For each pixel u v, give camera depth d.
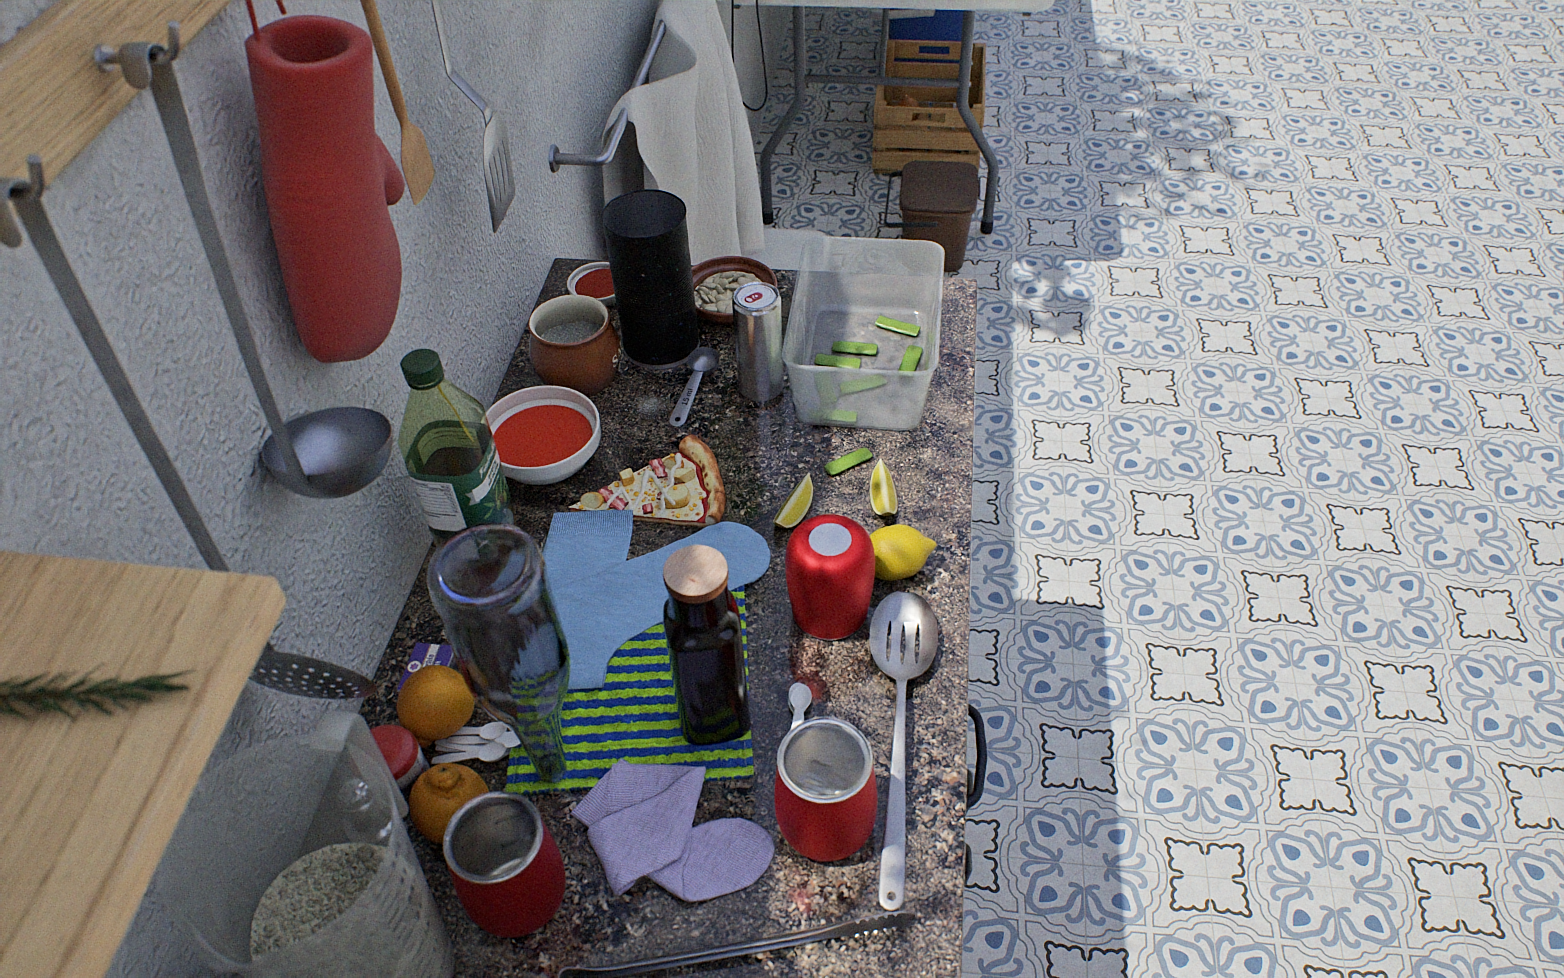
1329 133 3.415
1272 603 2.260
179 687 0.559
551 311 1.463
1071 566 2.342
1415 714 2.077
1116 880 1.896
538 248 1.605
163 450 0.734
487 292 1.429
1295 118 3.477
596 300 1.453
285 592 1.011
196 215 0.776
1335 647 2.184
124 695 0.565
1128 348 2.786
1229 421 2.605
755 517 1.318
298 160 0.858
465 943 0.998
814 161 3.405
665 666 1.179
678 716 1.106
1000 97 3.613
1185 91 3.603
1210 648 2.195
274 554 0.988
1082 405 2.659
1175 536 2.385
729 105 2.196
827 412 1.417
